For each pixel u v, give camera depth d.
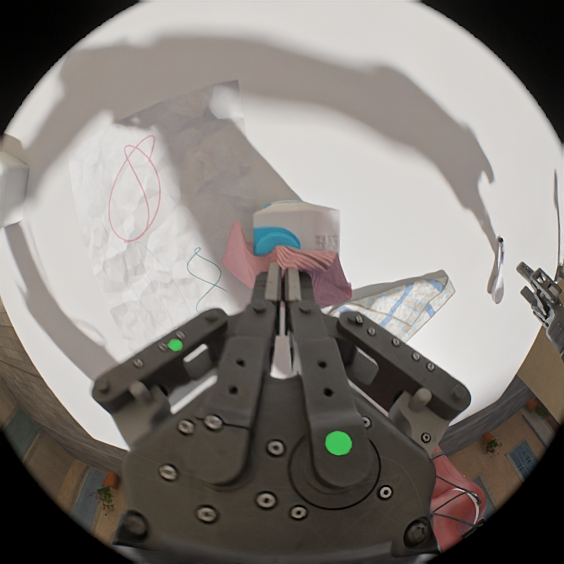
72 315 0.312
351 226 0.276
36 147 0.173
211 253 0.282
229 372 0.054
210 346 0.081
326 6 0.133
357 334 0.073
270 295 0.094
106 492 2.502
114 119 0.192
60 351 0.352
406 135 0.224
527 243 0.291
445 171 0.243
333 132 0.226
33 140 0.165
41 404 1.908
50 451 2.457
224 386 0.051
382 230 0.279
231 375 0.054
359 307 0.303
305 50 0.174
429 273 0.309
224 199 0.256
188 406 0.050
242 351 0.061
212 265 0.289
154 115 0.200
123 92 0.176
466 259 0.302
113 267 0.280
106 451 2.334
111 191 0.235
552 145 0.177
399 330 0.347
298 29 0.157
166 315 0.317
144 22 0.119
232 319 0.087
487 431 3.161
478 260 0.304
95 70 0.144
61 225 0.243
